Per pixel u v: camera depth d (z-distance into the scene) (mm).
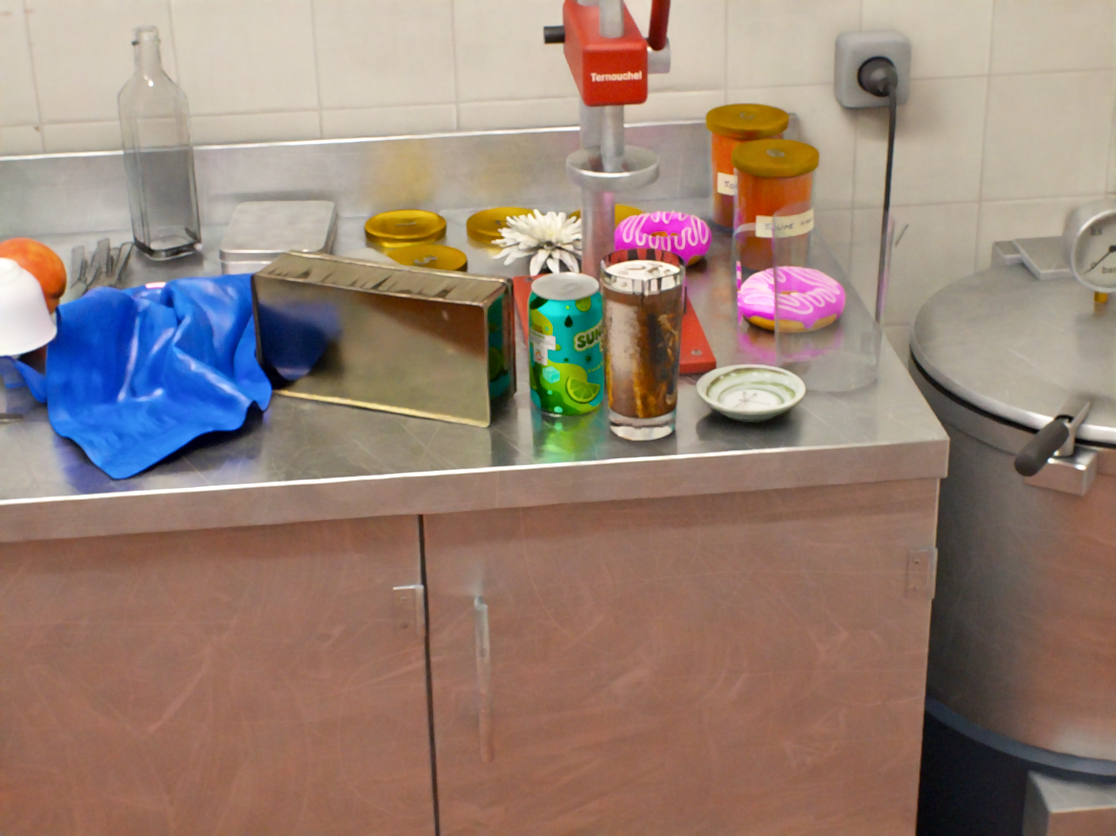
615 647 1884
